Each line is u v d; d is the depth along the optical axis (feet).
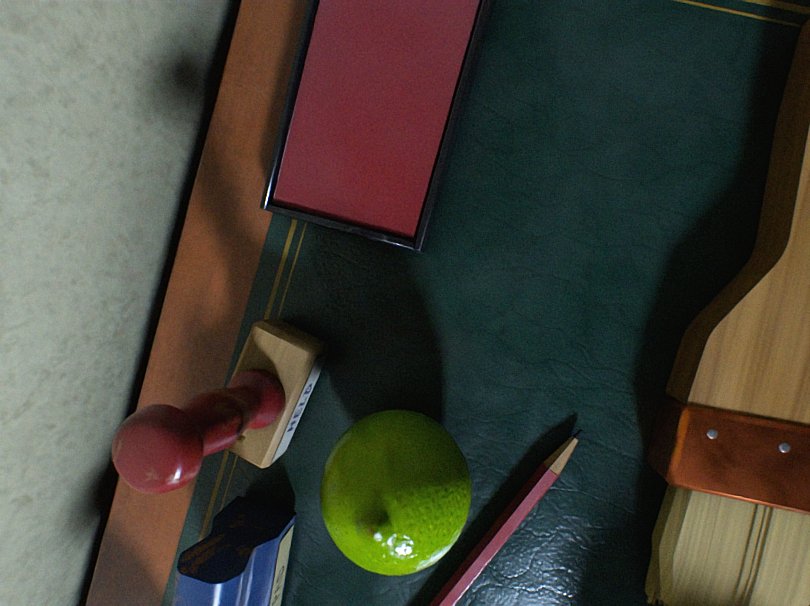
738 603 0.463
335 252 0.570
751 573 0.456
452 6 0.484
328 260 0.573
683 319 0.500
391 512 0.380
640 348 0.511
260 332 0.523
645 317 0.507
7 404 0.533
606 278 0.511
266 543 0.529
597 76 0.496
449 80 0.490
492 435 0.551
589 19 0.493
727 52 0.470
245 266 0.598
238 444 0.541
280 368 0.522
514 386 0.541
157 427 0.343
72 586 0.770
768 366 0.437
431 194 0.498
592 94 0.498
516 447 0.547
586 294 0.517
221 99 0.585
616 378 0.518
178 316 0.624
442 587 0.580
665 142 0.489
